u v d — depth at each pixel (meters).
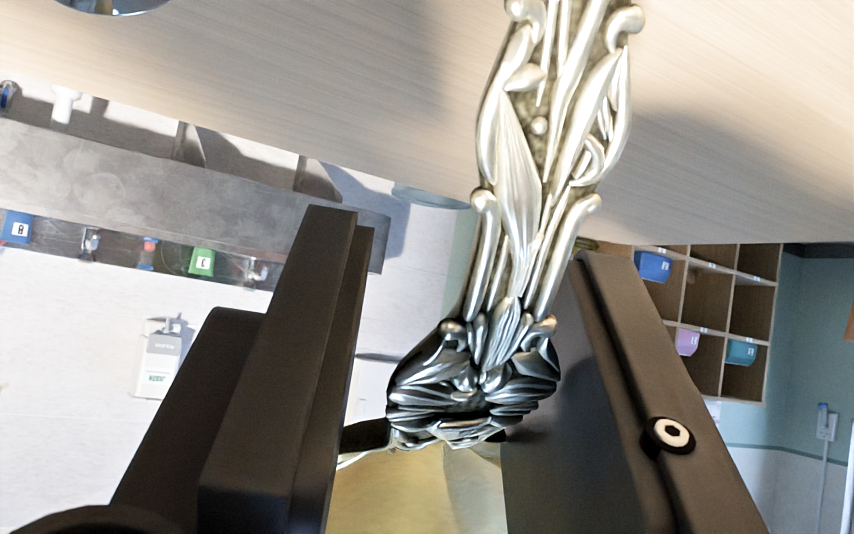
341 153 0.519
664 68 0.279
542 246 0.053
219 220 1.759
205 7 0.292
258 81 0.380
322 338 0.051
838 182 0.394
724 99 0.301
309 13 0.281
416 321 2.599
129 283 2.057
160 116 2.095
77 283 1.982
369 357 2.494
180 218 1.707
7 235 1.812
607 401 0.053
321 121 0.440
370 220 1.991
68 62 0.401
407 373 0.059
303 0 0.270
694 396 0.053
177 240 2.023
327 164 2.393
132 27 0.329
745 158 0.377
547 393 0.065
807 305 3.933
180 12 0.302
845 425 3.647
